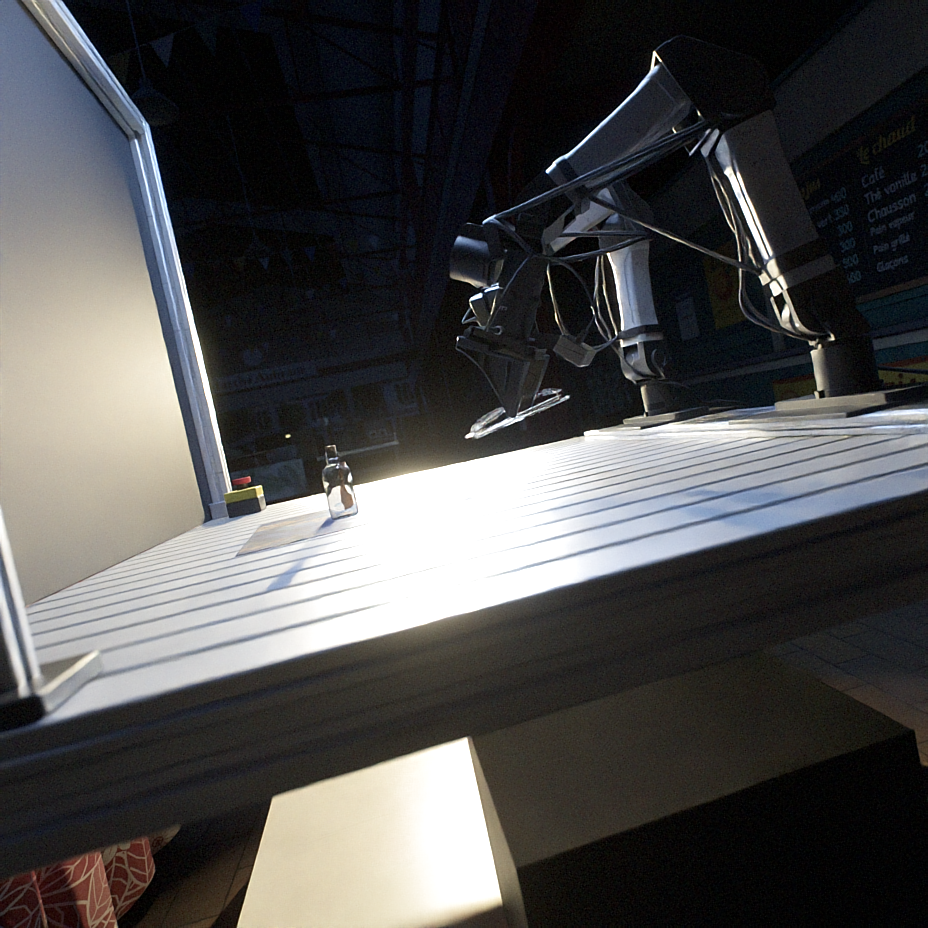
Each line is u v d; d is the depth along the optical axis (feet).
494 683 1.030
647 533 1.228
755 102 2.131
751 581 1.080
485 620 0.972
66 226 2.975
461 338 2.507
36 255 2.608
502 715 0.998
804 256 2.177
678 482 1.768
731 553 1.051
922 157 9.023
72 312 2.837
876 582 1.140
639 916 1.540
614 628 1.033
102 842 0.889
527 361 2.447
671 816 1.555
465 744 3.883
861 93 9.724
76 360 2.771
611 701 2.194
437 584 1.171
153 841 4.145
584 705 2.205
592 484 2.098
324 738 0.976
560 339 2.410
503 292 2.288
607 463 2.654
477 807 3.222
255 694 0.902
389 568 1.412
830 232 11.062
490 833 2.239
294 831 3.346
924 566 1.169
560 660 1.051
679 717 1.997
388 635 0.943
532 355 2.506
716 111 2.143
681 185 15.443
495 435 42.519
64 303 2.774
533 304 2.483
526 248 2.365
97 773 0.887
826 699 1.925
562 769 1.846
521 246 2.473
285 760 0.937
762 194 2.216
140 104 19.991
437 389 113.339
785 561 1.055
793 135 11.344
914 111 8.993
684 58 2.167
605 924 1.523
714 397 16.124
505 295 2.289
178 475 3.841
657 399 3.650
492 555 1.322
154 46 17.540
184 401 4.318
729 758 1.733
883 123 9.510
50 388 2.483
